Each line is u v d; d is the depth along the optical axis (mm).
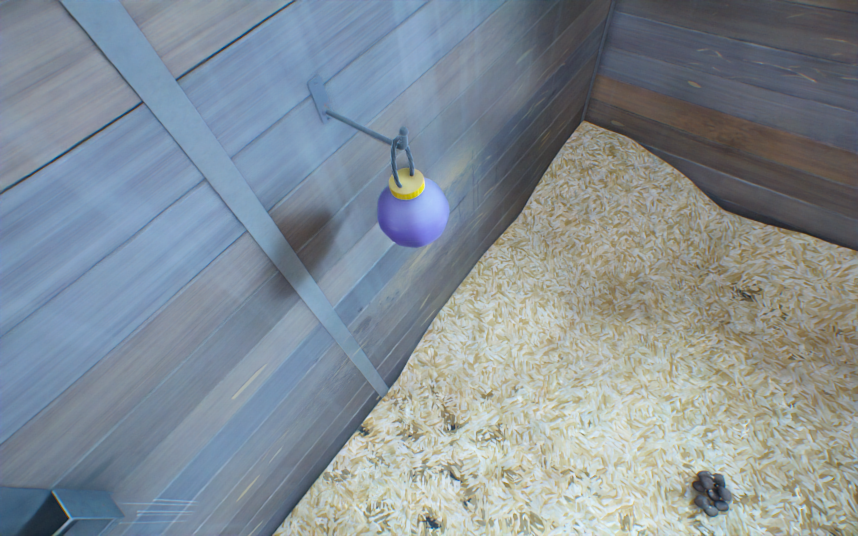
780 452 1603
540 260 1999
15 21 424
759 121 1700
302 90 723
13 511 692
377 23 781
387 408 1842
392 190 781
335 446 1714
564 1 1348
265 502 1452
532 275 1948
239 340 919
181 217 663
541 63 1445
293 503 1660
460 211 1526
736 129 1774
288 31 649
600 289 2019
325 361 1280
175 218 656
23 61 441
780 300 1880
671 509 1547
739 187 1949
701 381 1758
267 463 1311
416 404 1837
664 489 1580
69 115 490
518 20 1179
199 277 749
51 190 512
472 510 1612
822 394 1689
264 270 872
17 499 686
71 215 541
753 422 1662
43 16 436
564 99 1814
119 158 551
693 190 2065
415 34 878
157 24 513
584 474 1633
